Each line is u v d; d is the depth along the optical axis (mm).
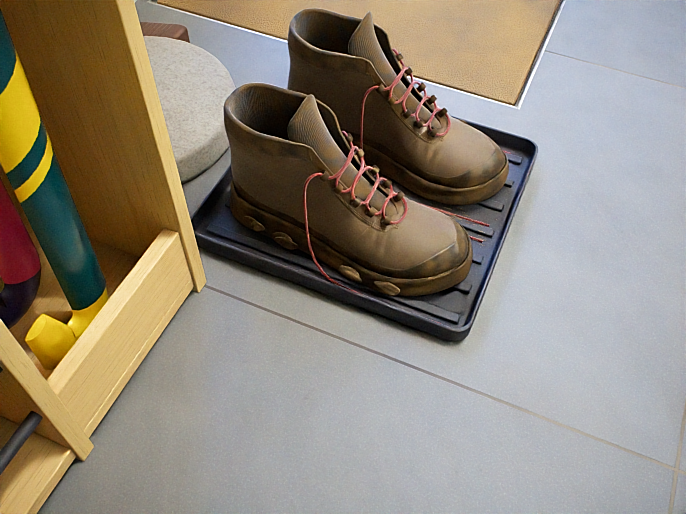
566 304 790
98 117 609
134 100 569
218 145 900
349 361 742
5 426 661
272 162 722
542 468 675
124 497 652
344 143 743
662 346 759
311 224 778
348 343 755
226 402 711
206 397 714
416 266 751
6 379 543
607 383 731
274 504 650
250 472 668
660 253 836
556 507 652
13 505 617
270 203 785
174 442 685
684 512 651
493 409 711
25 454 645
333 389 722
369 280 776
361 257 765
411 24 1108
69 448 649
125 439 686
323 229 772
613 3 1150
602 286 806
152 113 580
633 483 667
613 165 924
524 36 1094
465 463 677
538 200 885
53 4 521
